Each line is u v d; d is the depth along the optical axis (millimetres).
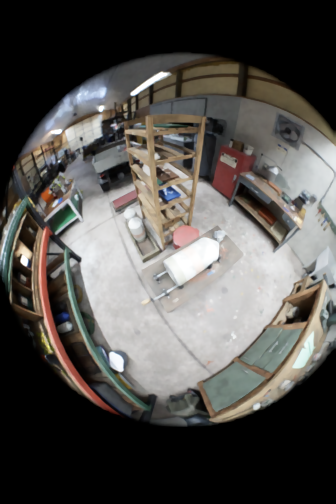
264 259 1789
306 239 1510
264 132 1221
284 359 354
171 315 1321
